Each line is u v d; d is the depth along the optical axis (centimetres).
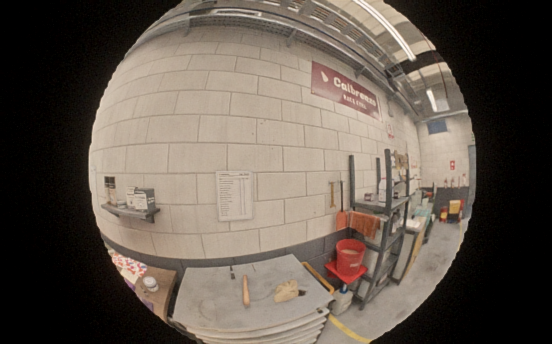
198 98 72.1
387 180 82.2
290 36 93.9
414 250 85.9
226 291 45.6
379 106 161.6
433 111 205.6
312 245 99.7
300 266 69.8
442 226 148.6
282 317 32.6
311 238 99.7
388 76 205.8
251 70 87.3
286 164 94.4
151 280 31.2
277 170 91.4
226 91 80.0
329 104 116.2
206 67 73.6
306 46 113.1
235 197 78.5
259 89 89.3
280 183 91.8
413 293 50.9
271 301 42.3
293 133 98.2
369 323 46.8
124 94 42.6
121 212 34.2
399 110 210.1
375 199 114.7
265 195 87.1
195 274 52.8
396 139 180.9
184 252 62.5
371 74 139.8
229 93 80.6
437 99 177.0
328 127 113.0
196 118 71.6
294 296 43.9
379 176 137.4
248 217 80.8
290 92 99.7
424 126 248.7
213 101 76.2
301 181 98.5
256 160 86.0
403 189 186.6
